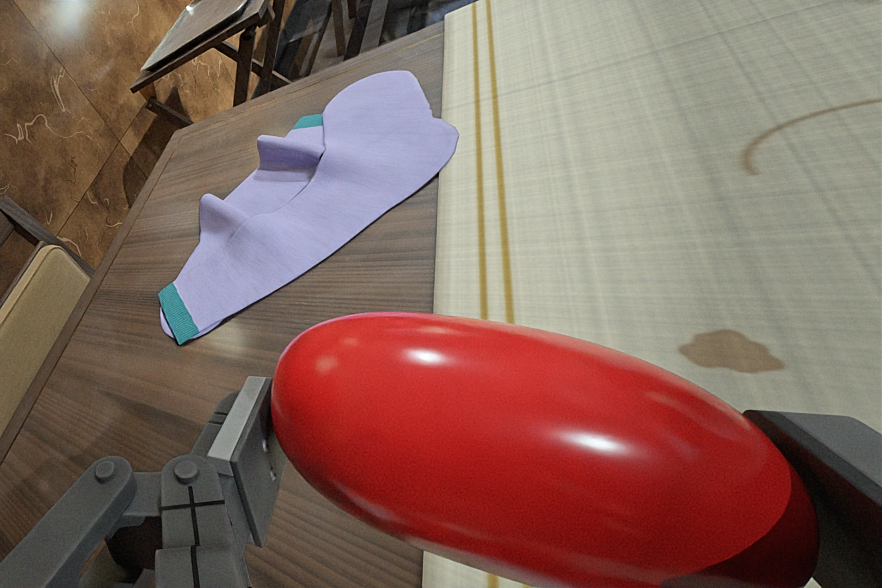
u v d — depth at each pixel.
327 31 2.000
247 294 0.289
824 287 0.129
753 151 0.161
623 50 0.225
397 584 0.149
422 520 0.060
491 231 0.208
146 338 0.337
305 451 0.074
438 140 0.266
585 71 0.231
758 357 0.129
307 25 2.213
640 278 0.159
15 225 0.589
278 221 0.311
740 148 0.165
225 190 0.407
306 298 0.258
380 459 0.062
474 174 0.235
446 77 0.302
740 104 0.174
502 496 0.053
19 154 0.988
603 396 0.053
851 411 0.112
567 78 0.236
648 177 0.179
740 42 0.189
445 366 0.062
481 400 0.057
